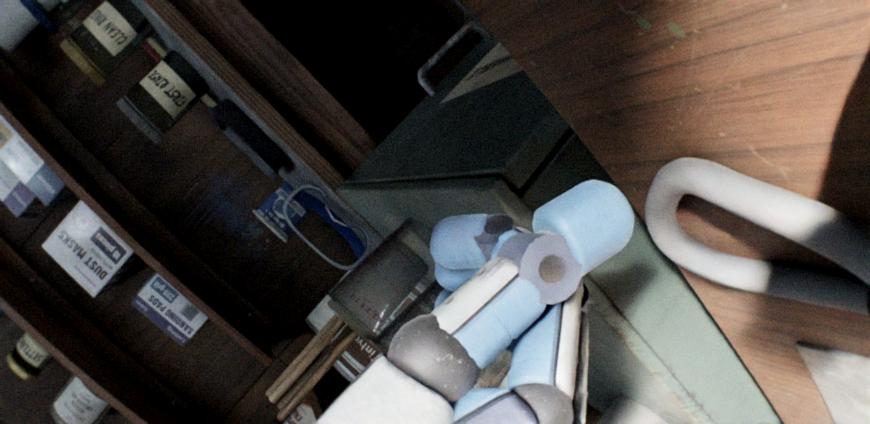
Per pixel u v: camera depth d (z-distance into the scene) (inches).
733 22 5.16
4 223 36.44
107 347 39.24
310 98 27.87
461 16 48.67
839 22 4.13
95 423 36.04
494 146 12.39
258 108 26.08
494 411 3.63
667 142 7.75
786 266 7.48
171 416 40.44
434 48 50.53
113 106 39.88
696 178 6.93
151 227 40.68
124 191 39.78
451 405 3.74
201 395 42.97
